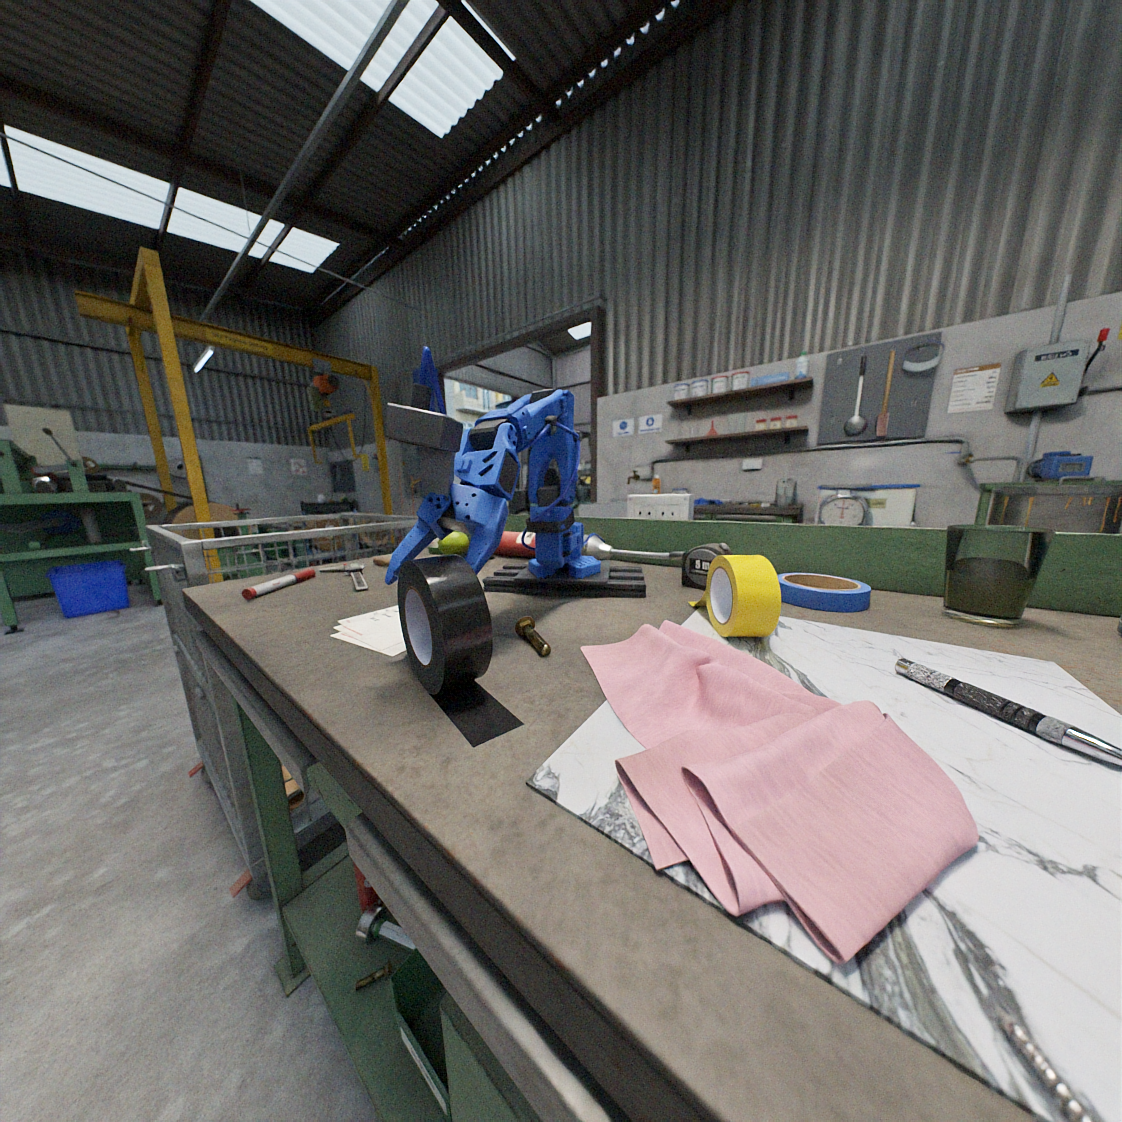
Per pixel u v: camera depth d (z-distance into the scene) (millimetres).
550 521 463
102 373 5041
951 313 2065
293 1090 603
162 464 4473
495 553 835
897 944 116
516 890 136
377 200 4257
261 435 6496
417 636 296
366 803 205
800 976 111
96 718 1646
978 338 1965
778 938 118
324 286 6112
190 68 2729
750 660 270
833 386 2351
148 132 3186
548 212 3529
